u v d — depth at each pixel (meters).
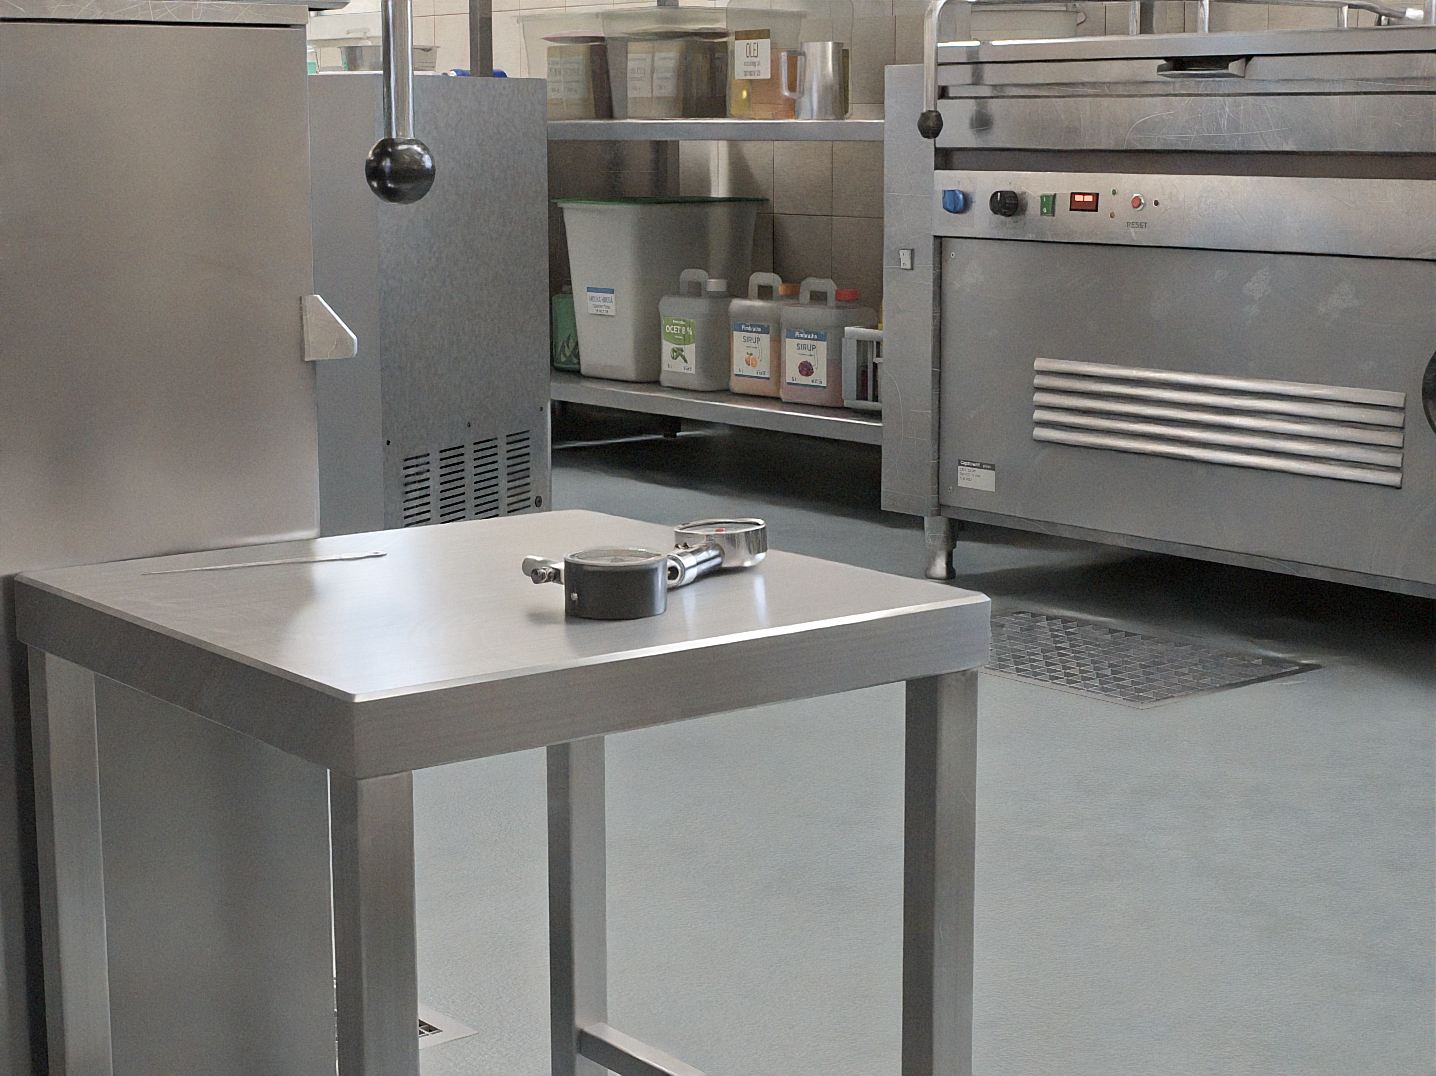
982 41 3.976
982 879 2.590
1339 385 3.544
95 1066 1.475
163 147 1.477
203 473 1.521
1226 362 3.696
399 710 1.144
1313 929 2.424
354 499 4.180
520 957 2.351
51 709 1.430
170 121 1.478
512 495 4.738
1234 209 3.628
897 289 4.196
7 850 1.469
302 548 1.522
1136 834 2.751
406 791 1.158
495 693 1.175
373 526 4.173
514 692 1.182
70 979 1.459
